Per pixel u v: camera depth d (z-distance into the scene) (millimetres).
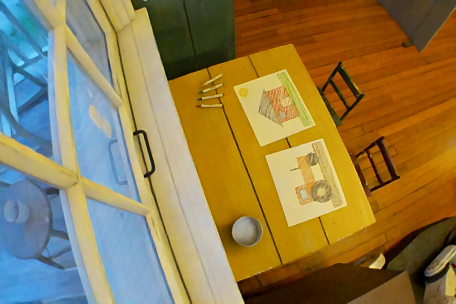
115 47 717
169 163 651
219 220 883
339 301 648
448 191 1378
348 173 909
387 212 1369
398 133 1485
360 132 1493
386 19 1723
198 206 623
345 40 1665
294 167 919
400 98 1546
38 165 223
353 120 1513
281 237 862
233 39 1099
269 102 983
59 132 305
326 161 921
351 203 882
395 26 1706
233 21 996
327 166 916
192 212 620
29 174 222
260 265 841
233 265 844
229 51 1166
